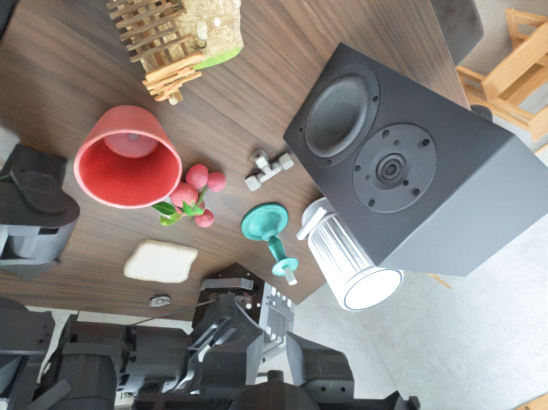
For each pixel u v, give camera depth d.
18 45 0.293
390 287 0.503
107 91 0.347
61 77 0.323
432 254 0.316
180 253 0.563
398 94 0.309
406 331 1.749
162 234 0.528
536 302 1.414
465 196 0.255
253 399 0.152
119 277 0.563
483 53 1.627
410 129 0.289
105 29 0.308
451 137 0.256
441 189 0.254
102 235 0.484
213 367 0.186
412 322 1.744
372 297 0.507
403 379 1.672
